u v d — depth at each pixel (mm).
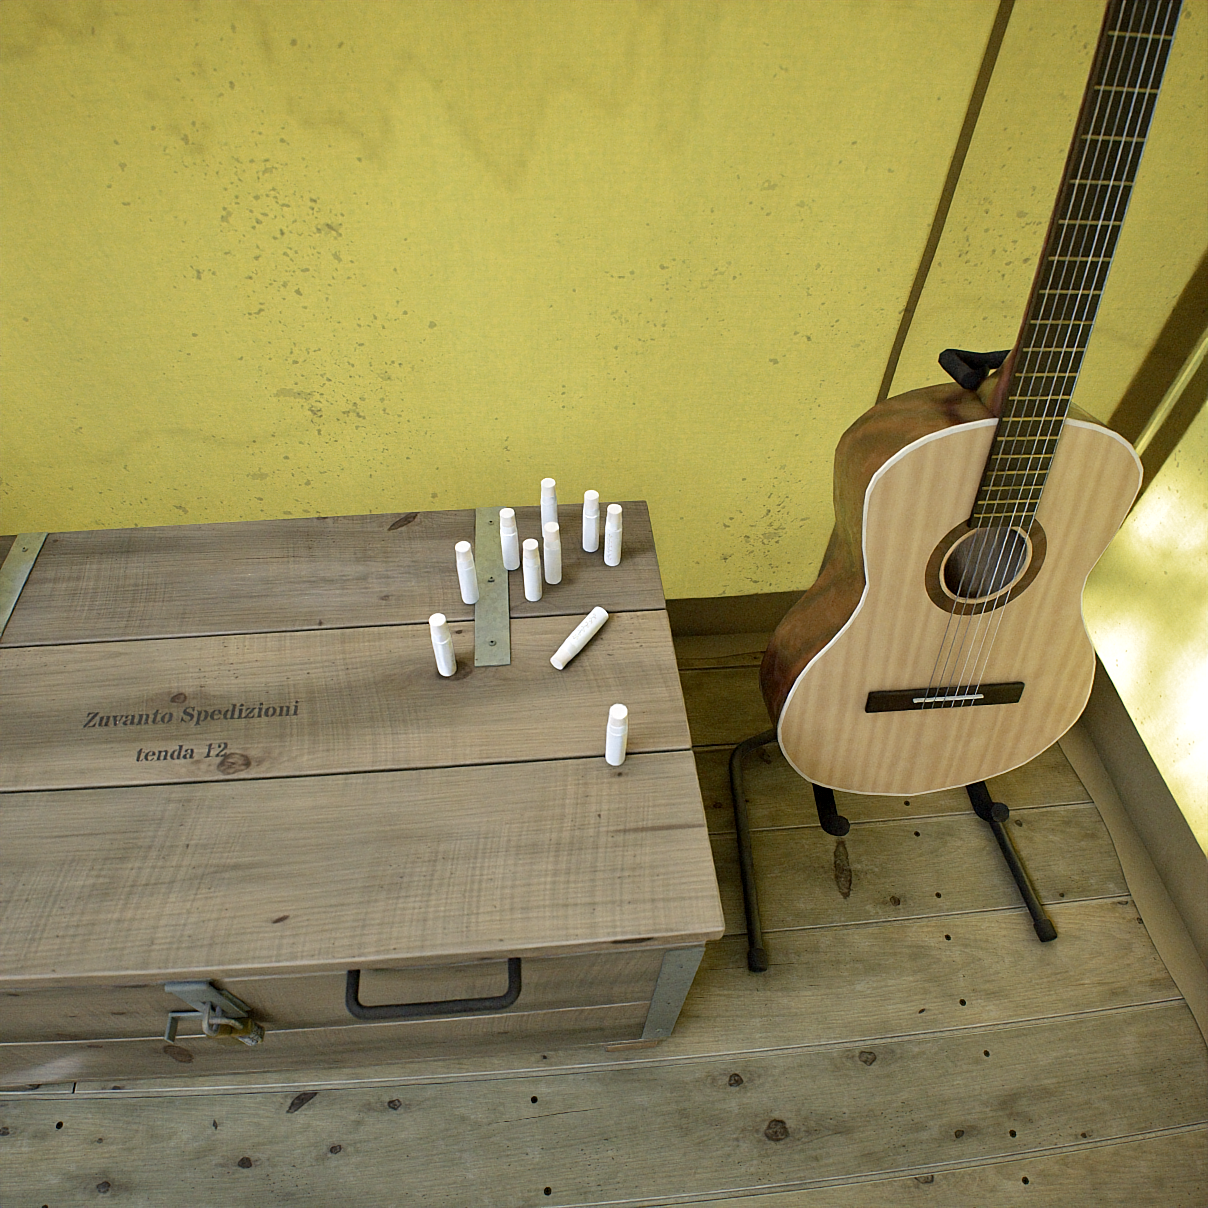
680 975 696
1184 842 1031
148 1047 755
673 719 702
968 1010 972
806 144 756
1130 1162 864
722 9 666
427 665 733
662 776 667
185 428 949
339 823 634
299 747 676
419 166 745
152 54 652
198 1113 882
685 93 716
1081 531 777
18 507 1019
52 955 561
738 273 854
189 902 590
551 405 964
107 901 588
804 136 750
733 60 697
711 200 793
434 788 656
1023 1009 972
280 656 735
